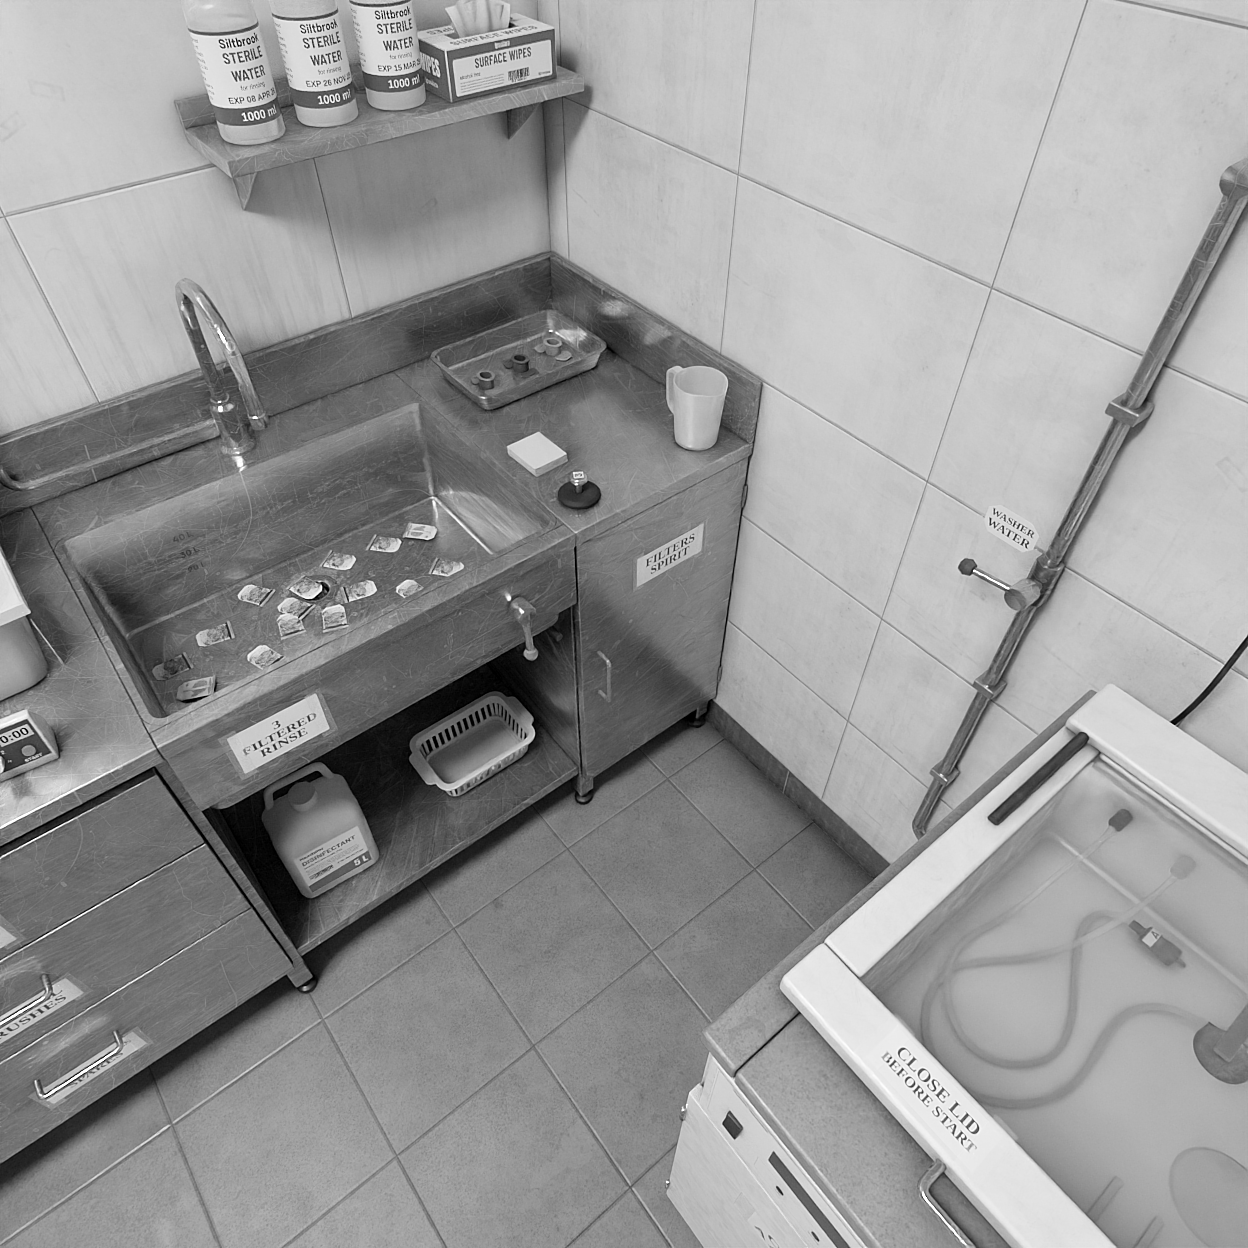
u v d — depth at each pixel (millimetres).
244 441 1524
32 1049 1313
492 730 1992
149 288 1365
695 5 1226
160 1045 1517
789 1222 940
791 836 2008
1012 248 1028
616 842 1995
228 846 1412
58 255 1263
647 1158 1572
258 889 1555
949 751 1480
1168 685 1131
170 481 1476
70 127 1186
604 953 1823
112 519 1410
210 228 1369
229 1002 1573
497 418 1604
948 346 1157
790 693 1855
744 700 2025
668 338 1598
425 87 1378
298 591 1604
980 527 1249
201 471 1495
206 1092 1642
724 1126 932
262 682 1185
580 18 1419
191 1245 1483
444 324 1722
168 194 1306
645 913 1882
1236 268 859
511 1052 1692
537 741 1977
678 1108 1627
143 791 1152
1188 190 860
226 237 1392
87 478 1461
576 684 1713
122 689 1176
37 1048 1319
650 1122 1611
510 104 1380
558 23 1465
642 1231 1499
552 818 2036
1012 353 1089
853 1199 771
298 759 1348
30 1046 1307
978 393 1154
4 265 1230
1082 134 912
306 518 1633
